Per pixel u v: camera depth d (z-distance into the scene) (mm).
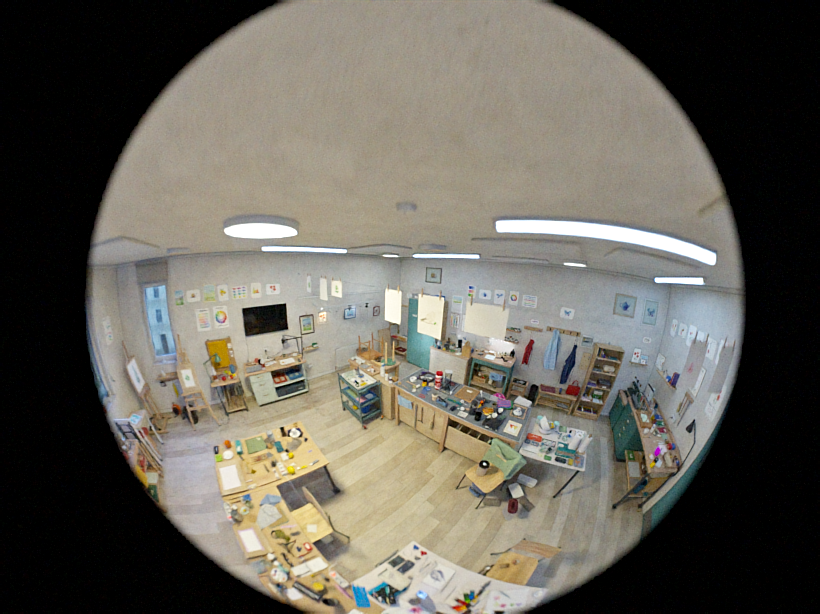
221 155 252
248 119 182
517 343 3730
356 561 620
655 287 1743
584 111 142
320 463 1397
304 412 2936
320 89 178
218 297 2379
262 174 444
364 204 922
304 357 3563
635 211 381
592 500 851
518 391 3625
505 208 828
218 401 2288
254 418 2361
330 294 4303
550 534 681
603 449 1626
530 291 3603
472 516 1271
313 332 4041
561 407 2952
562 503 1061
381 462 2160
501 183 574
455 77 170
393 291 1755
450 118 288
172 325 1595
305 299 3840
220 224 860
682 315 1040
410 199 847
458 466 2112
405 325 6036
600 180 336
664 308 1595
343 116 272
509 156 396
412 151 437
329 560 546
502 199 722
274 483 964
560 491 1176
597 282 2651
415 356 5207
